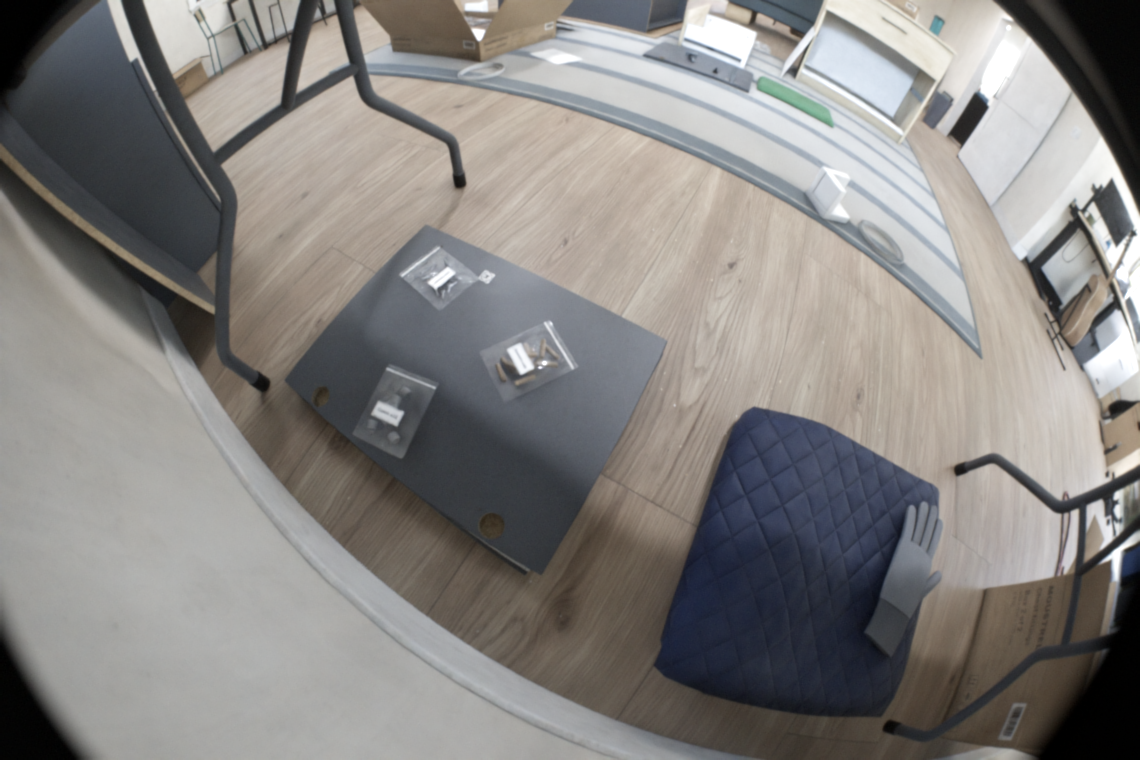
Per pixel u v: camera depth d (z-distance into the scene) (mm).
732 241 728
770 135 1003
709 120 992
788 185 859
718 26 1627
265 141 921
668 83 1121
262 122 301
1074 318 603
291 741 96
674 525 474
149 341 402
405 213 719
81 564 60
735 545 405
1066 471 460
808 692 281
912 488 388
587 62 1171
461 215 717
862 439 538
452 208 727
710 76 1206
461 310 573
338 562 374
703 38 1338
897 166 1139
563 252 680
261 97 1172
